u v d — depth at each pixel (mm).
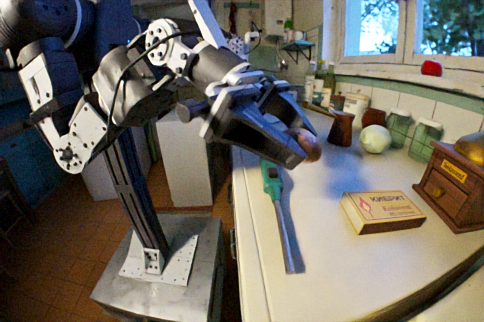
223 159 2376
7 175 881
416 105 405
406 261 135
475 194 123
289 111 200
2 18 77
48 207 1389
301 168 326
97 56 220
